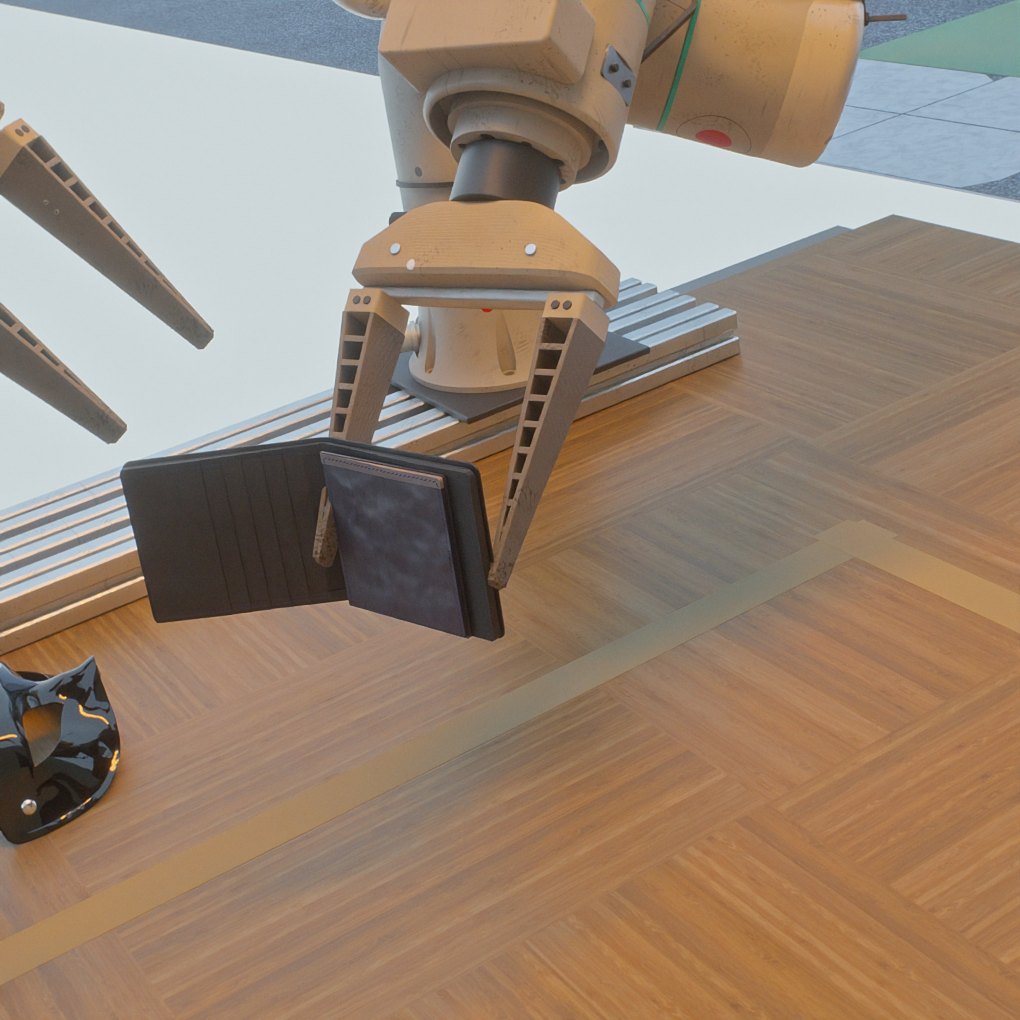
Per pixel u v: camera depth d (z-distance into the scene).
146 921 0.877
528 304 0.767
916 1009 0.742
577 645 1.062
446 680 1.048
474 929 0.833
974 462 1.208
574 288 0.750
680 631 1.058
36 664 1.145
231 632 1.145
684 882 0.842
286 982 0.819
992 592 1.045
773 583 1.095
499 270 0.755
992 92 5.079
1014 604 1.028
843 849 0.846
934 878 0.817
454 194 0.783
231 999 0.814
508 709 1.007
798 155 0.912
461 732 0.992
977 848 0.832
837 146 4.801
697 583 1.110
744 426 1.323
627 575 1.134
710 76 0.882
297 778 0.975
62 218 0.776
